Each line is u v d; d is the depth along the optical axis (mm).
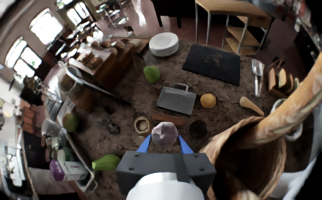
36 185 484
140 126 469
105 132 537
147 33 2597
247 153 253
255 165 180
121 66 674
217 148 168
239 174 229
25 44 2399
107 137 519
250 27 1232
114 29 3490
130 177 86
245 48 1255
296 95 53
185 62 600
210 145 250
